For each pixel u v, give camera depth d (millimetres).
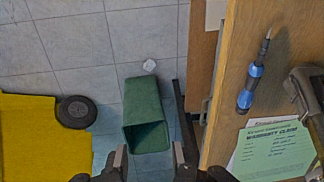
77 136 1476
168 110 1793
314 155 704
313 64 454
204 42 1149
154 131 1609
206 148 642
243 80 465
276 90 494
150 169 2357
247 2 356
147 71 1525
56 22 1243
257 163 693
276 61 440
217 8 1026
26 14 1195
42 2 1163
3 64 1382
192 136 1530
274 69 453
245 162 681
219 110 519
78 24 1264
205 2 1012
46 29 1263
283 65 449
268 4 361
